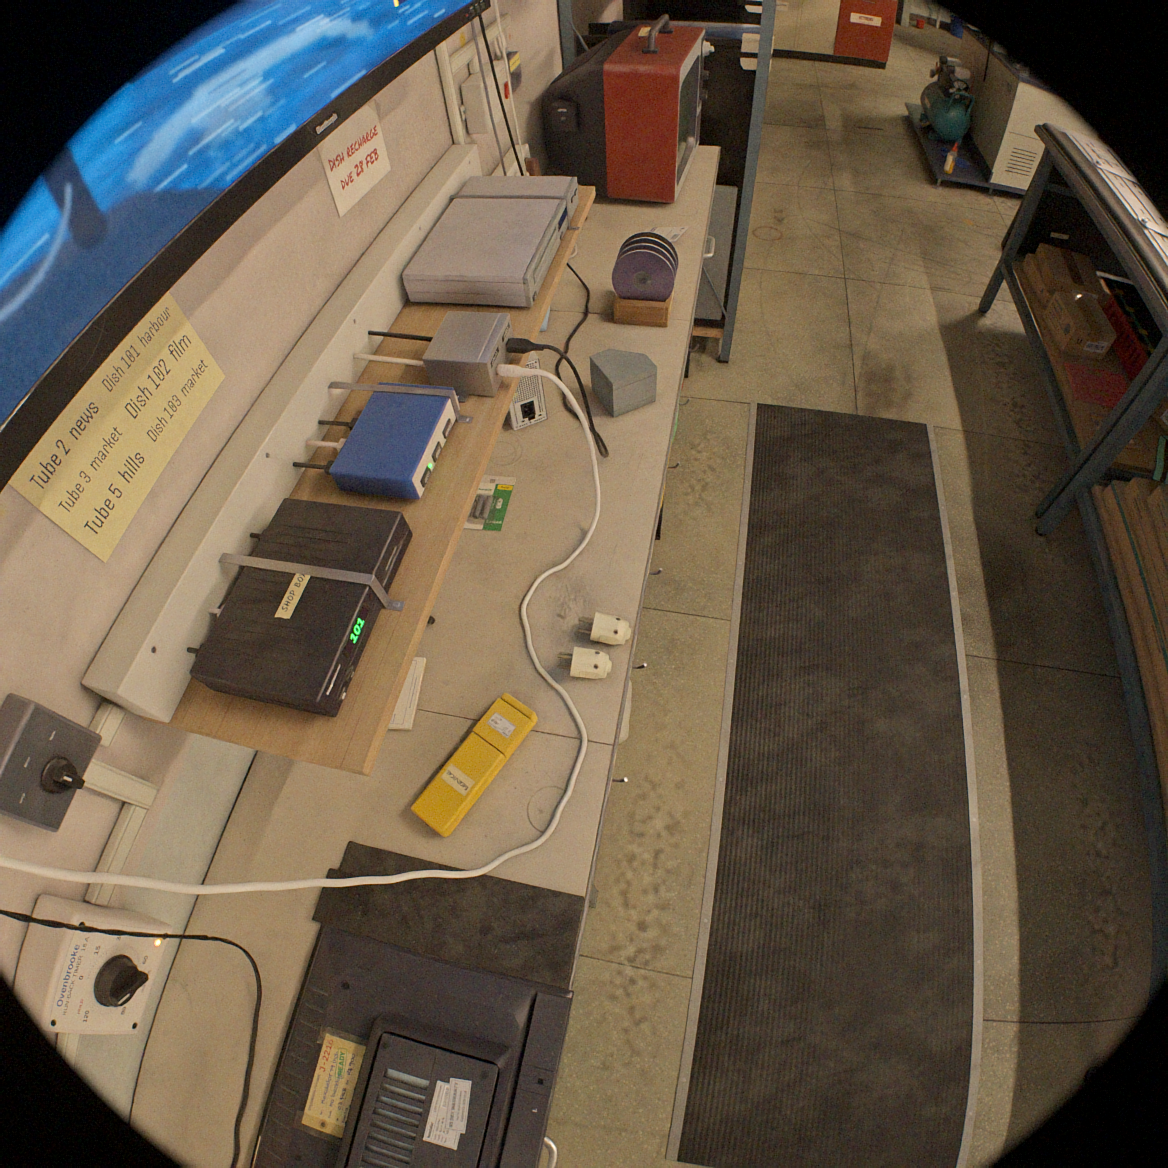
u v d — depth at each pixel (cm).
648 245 105.4
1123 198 140.8
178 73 31.4
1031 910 127.2
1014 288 209.3
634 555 87.9
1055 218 201.6
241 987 61.4
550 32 138.0
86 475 47.1
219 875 67.9
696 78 134.8
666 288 109.7
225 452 62.3
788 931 130.1
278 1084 54.3
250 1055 57.5
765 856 138.8
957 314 239.1
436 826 67.5
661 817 145.1
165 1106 54.4
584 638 81.4
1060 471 192.8
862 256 263.8
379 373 78.8
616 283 110.9
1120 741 145.1
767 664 163.7
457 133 99.5
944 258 261.9
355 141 74.4
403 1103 50.5
